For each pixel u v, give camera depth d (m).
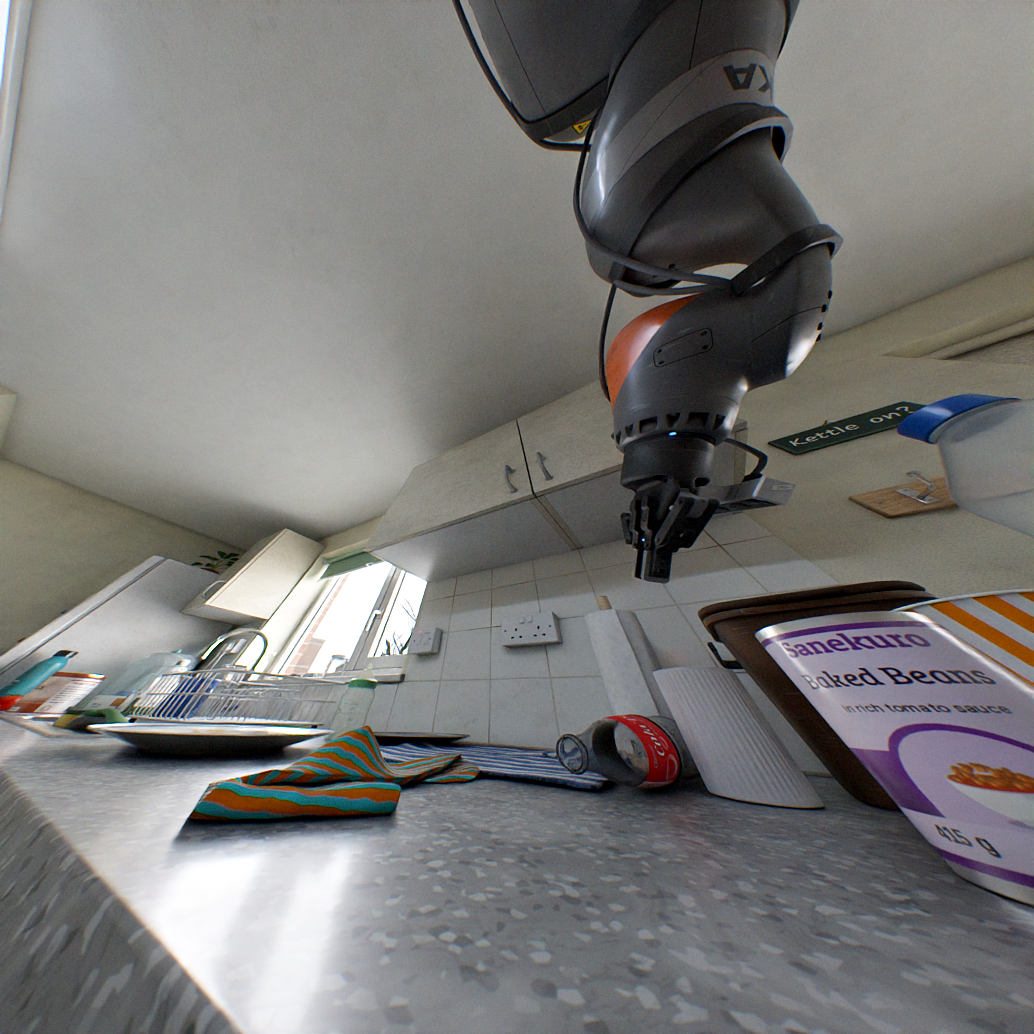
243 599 1.476
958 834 0.094
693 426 0.226
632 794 0.197
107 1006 0.050
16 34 0.584
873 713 0.116
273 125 0.672
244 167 0.726
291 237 0.830
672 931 0.065
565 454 0.668
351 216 0.790
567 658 0.572
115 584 1.366
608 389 0.304
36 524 1.638
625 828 0.130
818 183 0.711
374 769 0.177
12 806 0.132
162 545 2.046
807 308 0.188
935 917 0.075
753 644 0.276
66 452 1.585
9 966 0.067
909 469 0.533
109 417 1.379
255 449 1.512
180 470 1.670
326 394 1.235
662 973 0.054
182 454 1.563
